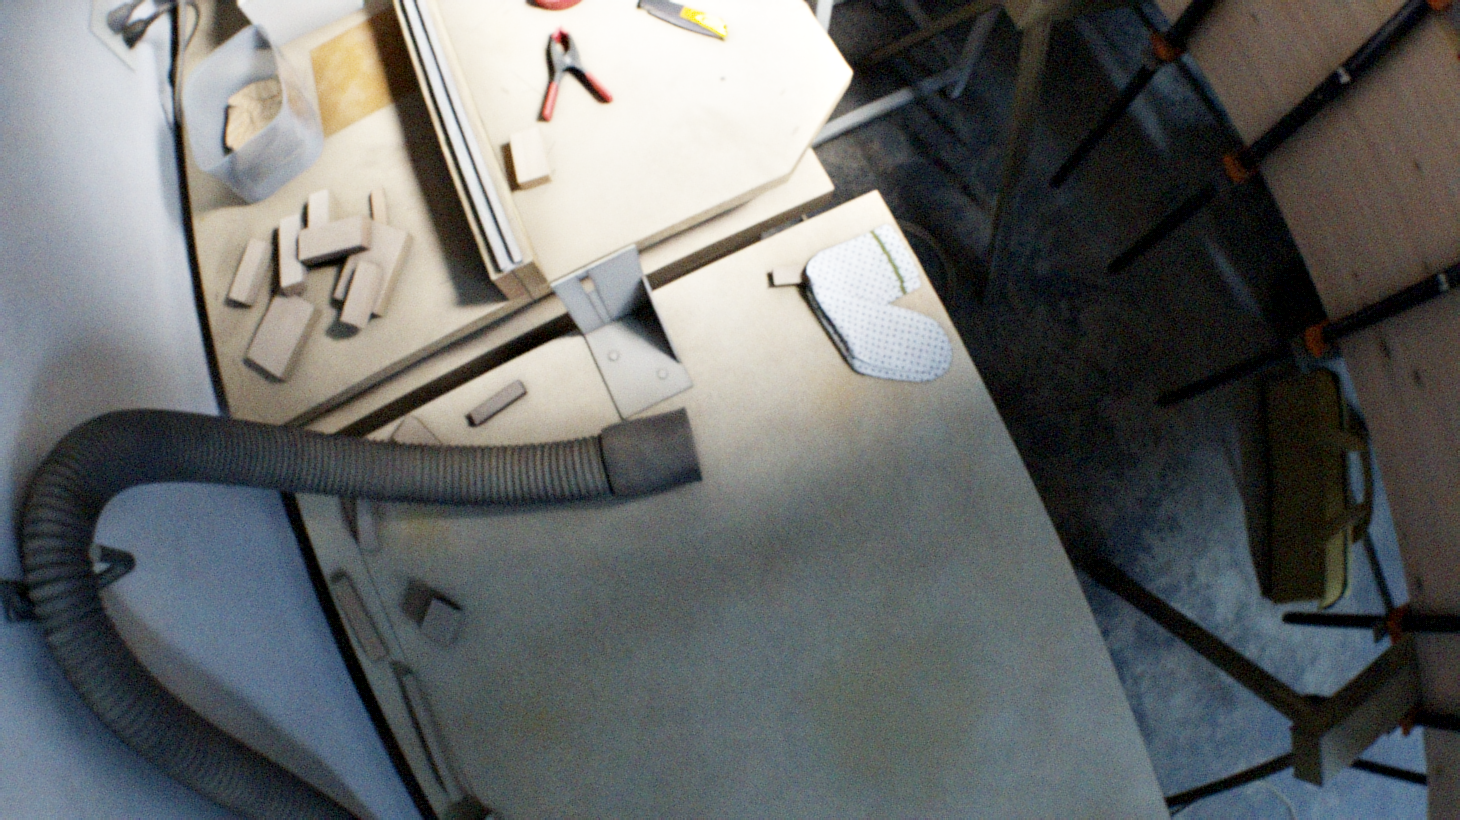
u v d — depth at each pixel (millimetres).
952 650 713
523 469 687
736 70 738
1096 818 670
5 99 406
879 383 766
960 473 749
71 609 310
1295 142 819
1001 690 704
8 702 257
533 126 725
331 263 698
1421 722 720
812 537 736
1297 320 1511
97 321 520
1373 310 745
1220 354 1588
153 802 346
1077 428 1553
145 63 723
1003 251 1488
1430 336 670
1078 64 1740
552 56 726
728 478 748
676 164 716
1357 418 1555
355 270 673
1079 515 1516
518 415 759
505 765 687
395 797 681
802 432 757
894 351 768
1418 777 827
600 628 718
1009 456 752
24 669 286
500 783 683
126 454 414
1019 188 1352
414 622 716
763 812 680
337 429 755
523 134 703
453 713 697
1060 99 1716
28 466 369
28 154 443
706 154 718
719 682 708
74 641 306
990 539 735
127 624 421
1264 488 1522
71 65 534
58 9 506
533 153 698
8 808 209
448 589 723
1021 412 1560
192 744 371
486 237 637
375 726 730
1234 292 1620
